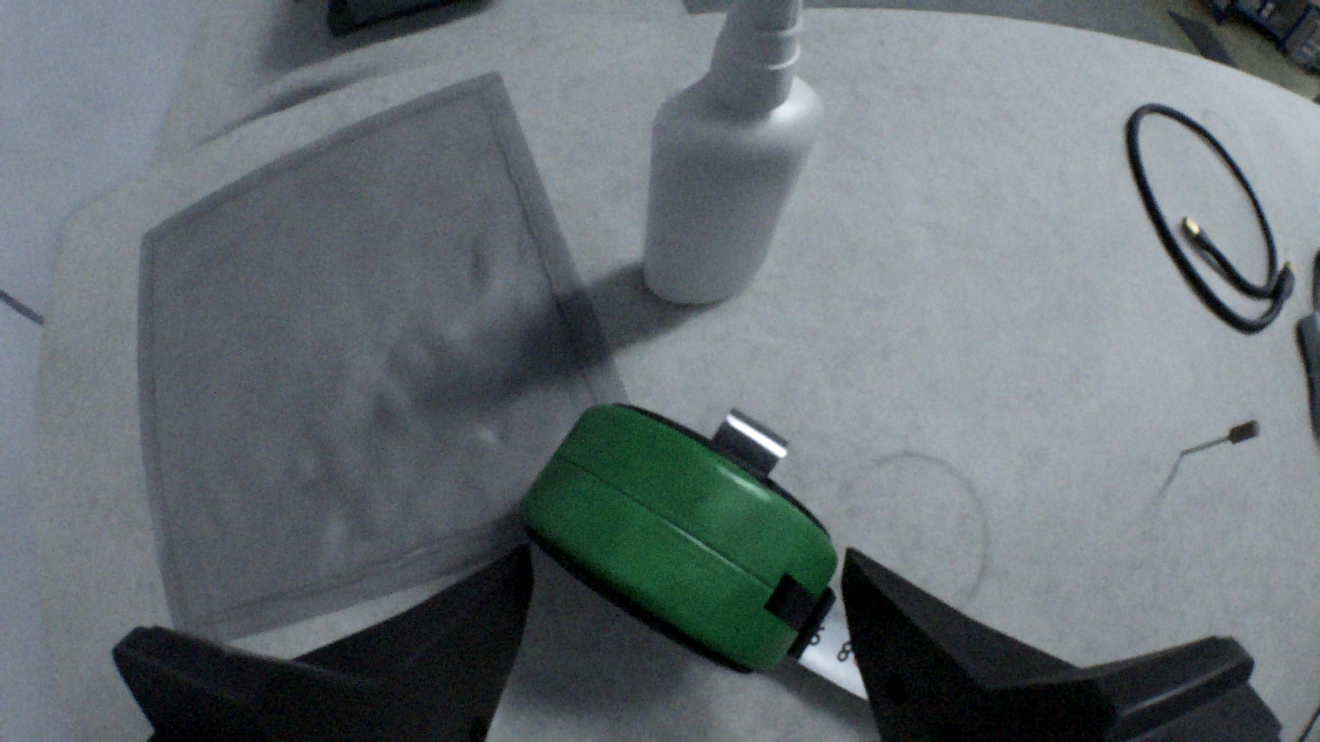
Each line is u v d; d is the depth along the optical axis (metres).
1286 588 0.157
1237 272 0.205
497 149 0.200
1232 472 0.176
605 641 0.151
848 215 0.200
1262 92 0.305
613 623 0.153
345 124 0.203
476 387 0.171
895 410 0.177
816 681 0.149
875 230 0.198
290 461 0.160
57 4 0.152
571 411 0.171
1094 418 0.180
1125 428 0.180
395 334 0.175
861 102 0.219
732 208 0.133
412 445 0.164
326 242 0.185
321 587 0.148
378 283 0.180
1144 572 0.161
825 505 0.166
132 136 0.268
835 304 0.188
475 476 0.163
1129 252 0.208
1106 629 0.155
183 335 0.170
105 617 0.133
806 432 0.173
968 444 0.175
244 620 0.142
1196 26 1.967
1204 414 0.184
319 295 0.178
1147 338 0.194
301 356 0.171
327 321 0.175
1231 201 0.234
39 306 0.179
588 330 0.179
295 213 0.188
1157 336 0.195
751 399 0.176
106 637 0.131
